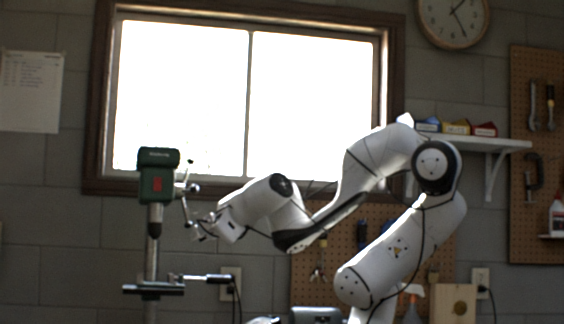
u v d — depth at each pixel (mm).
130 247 2528
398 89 2788
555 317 2890
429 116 2825
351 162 1750
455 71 2867
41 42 2507
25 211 2453
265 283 2628
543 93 2927
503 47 2927
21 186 2456
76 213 2493
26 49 2493
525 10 2967
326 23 2757
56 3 2529
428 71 2839
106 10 2559
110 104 2630
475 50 2895
